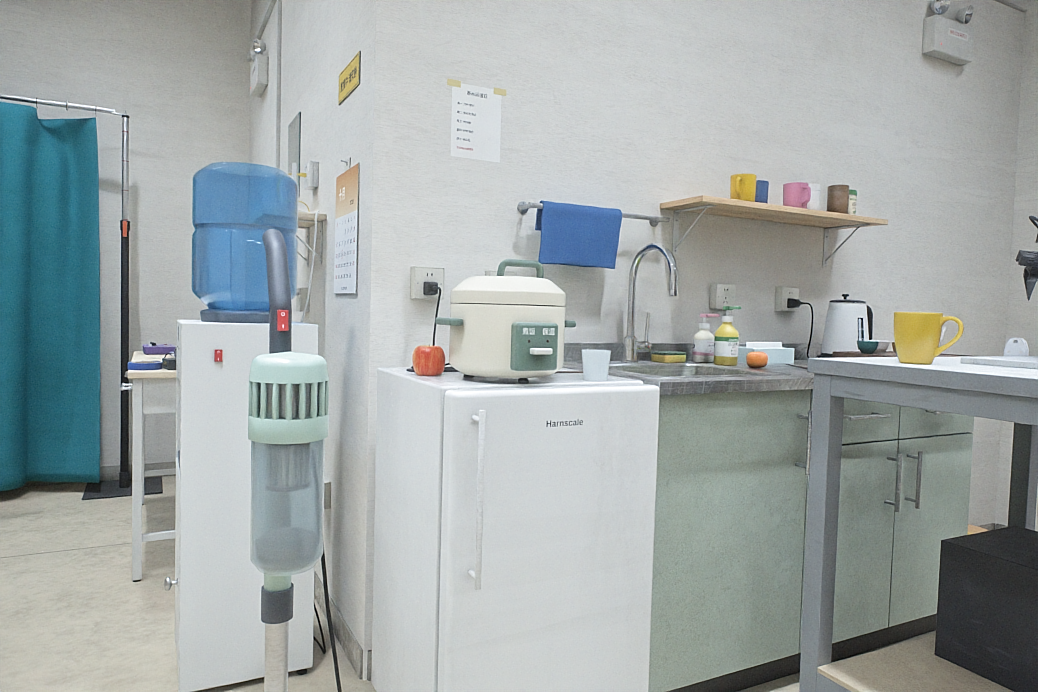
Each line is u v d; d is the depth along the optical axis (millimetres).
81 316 3606
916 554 2122
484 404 1348
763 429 1794
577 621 1475
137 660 1945
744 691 1872
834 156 2614
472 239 1953
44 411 3569
